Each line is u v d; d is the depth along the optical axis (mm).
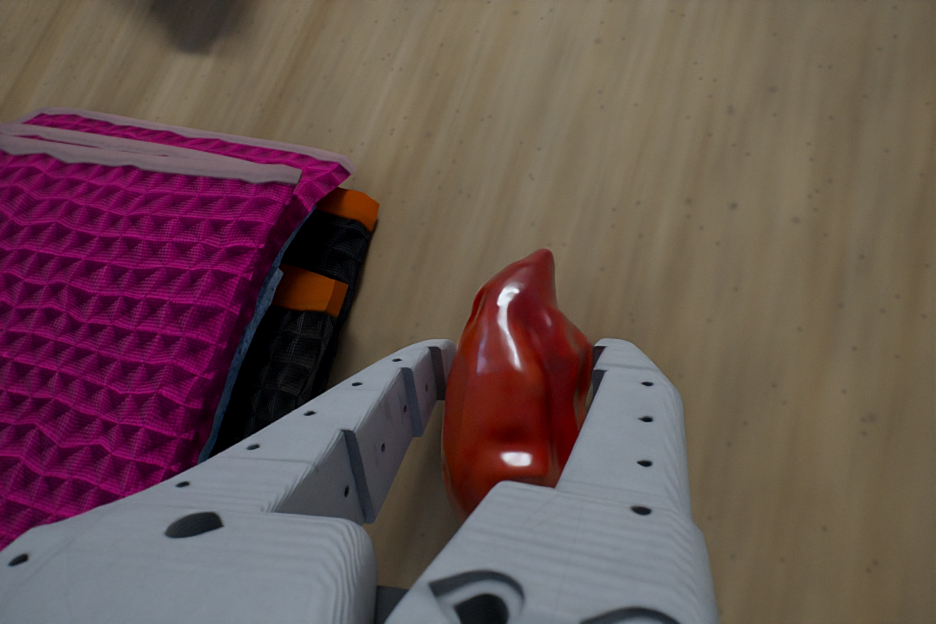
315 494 74
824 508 104
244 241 110
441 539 116
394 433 96
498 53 148
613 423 78
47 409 107
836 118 125
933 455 103
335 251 134
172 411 101
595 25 145
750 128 128
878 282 113
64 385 108
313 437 81
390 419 94
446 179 141
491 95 145
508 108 143
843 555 101
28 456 105
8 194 127
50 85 180
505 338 98
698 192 126
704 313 118
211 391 108
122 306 110
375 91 153
